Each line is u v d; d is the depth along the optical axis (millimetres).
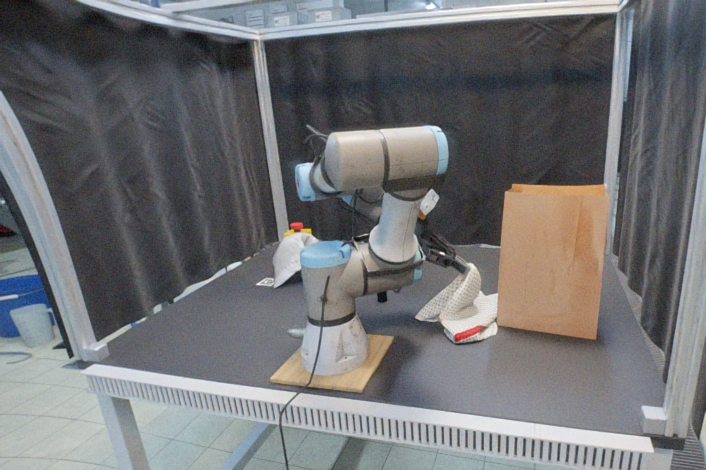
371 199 888
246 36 1335
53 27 868
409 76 1367
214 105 1276
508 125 1344
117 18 977
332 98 1450
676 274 775
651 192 995
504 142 1360
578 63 1248
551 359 830
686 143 739
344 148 592
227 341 945
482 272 1253
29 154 782
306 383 778
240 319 1040
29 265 4003
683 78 742
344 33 1372
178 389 802
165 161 1131
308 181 787
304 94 1462
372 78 1404
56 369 2326
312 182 765
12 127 765
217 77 1288
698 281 554
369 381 784
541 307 909
